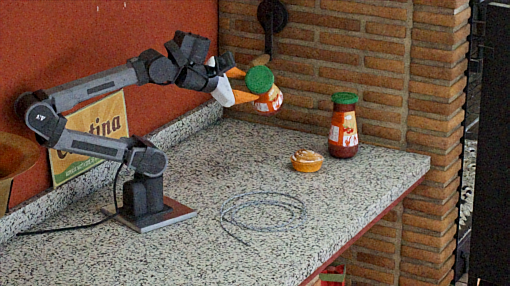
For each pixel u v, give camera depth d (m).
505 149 3.214
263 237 2.720
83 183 2.908
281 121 3.369
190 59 2.729
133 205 2.770
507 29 3.120
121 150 2.725
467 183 3.881
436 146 3.167
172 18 3.168
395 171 3.080
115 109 3.001
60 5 2.752
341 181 3.018
